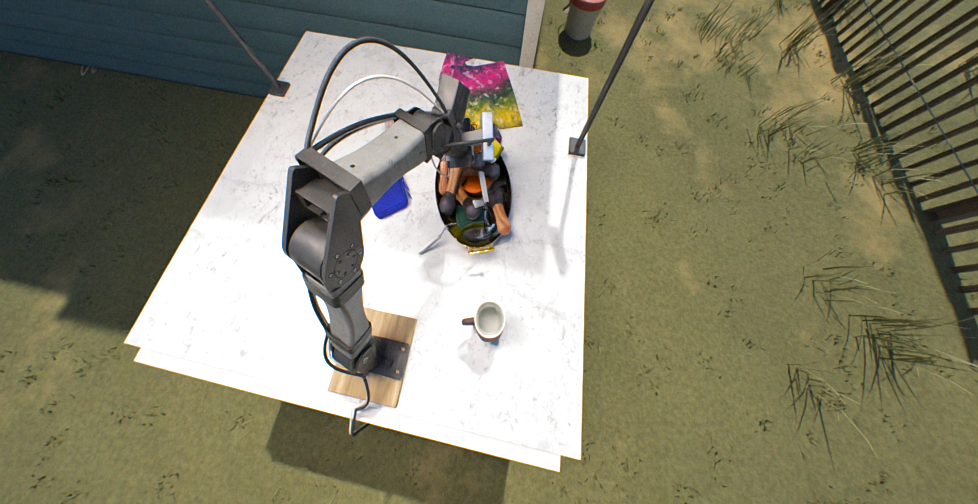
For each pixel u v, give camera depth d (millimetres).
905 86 1643
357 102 861
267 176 759
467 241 694
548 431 558
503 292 657
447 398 576
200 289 646
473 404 573
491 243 657
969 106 1387
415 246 694
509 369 597
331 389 566
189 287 647
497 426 559
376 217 720
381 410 568
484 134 511
